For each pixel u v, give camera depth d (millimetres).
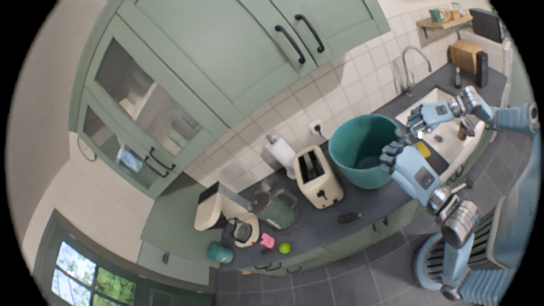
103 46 200
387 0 376
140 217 1421
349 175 532
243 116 484
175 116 758
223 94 431
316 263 1065
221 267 807
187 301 1204
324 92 775
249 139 922
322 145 984
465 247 86
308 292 1097
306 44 354
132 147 487
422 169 202
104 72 329
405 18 423
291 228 723
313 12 293
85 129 406
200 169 1029
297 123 886
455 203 132
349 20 302
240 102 453
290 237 706
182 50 325
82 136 374
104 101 331
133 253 1068
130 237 1151
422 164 205
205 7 253
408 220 845
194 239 799
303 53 372
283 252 626
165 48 300
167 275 1263
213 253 745
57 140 390
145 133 466
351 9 275
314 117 870
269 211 650
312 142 983
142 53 285
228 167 1043
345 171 527
